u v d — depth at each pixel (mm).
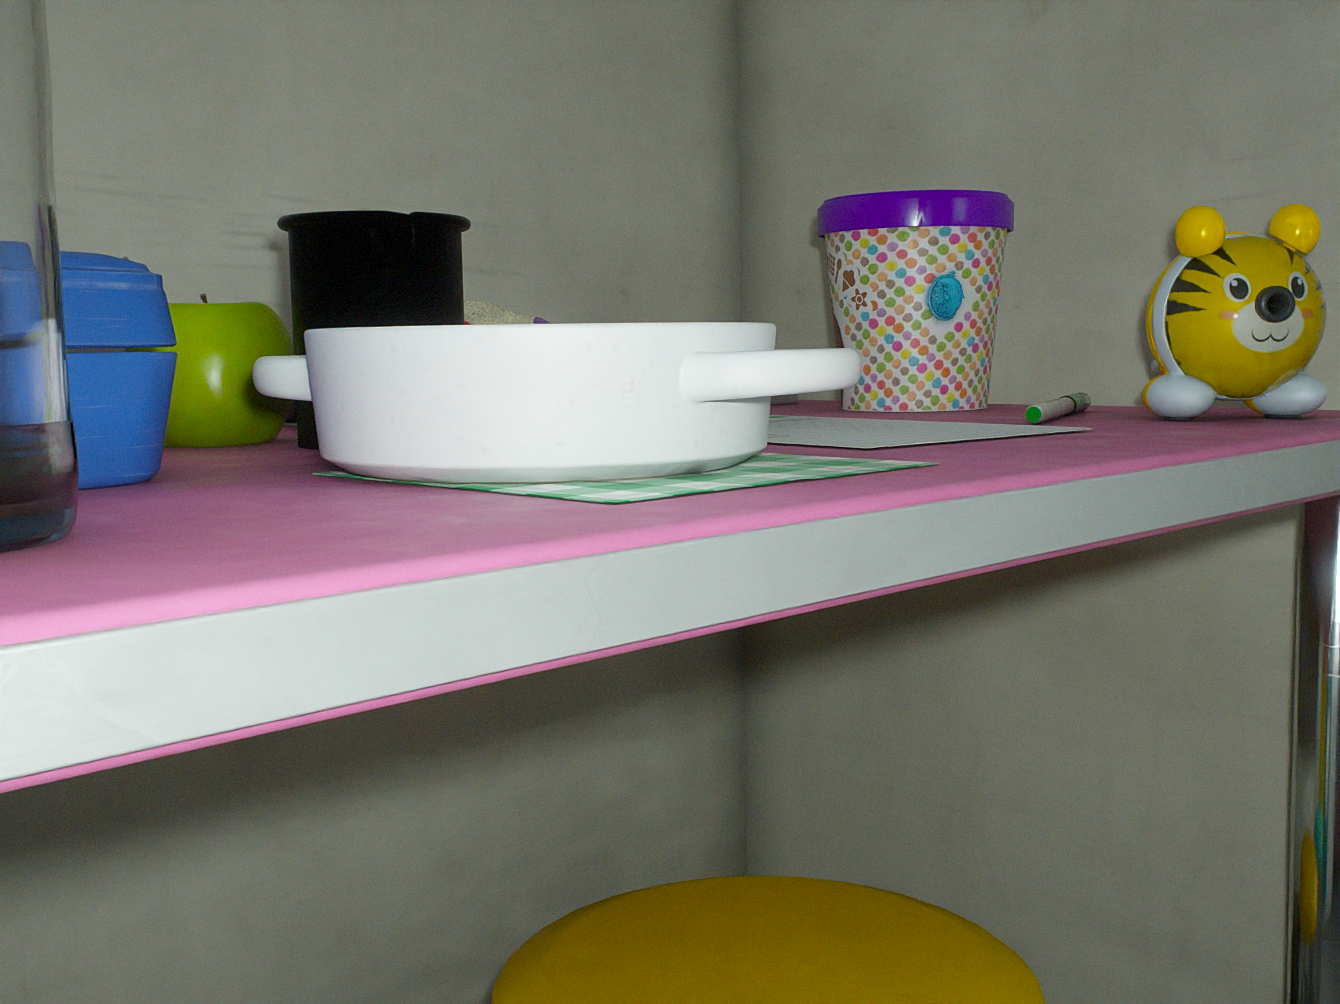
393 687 290
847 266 869
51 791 820
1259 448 584
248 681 267
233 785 900
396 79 949
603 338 431
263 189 887
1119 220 960
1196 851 963
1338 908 785
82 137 808
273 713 271
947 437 612
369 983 983
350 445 459
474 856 1040
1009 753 1057
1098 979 1023
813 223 1139
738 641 1227
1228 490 559
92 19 808
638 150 1107
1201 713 951
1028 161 1003
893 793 1135
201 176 858
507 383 430
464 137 991
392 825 987
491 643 307
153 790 863
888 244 848
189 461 570
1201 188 920
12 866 808
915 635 1106
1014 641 1045
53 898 826
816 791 1191
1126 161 953
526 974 784
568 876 1106
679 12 1128
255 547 320
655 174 1121
